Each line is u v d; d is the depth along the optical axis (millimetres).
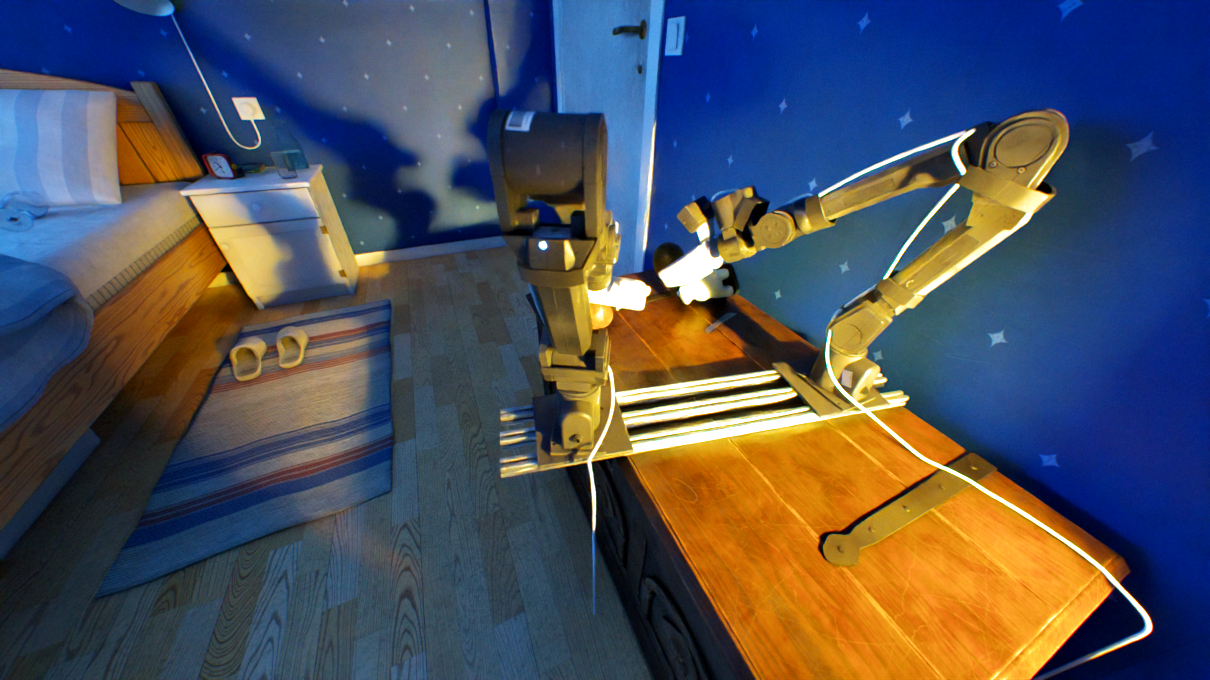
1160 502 465
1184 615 468
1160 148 411
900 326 695
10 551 904
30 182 1282
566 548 938
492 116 275
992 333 577
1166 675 492
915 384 694
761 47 829
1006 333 562
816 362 663
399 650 768
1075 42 446
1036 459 563
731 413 647
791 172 830
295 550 920
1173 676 487
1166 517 464
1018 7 480
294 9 1590
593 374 483
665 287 1016
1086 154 457
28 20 1345
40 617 799
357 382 1395
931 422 684
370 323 1708
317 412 1274
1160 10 393
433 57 1858
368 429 1215
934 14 555
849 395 620
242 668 740
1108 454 496
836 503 515
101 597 829
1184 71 388
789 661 375
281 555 910
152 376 1407
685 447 586
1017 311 545
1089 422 505
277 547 925
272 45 1618
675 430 587
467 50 1899
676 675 612
